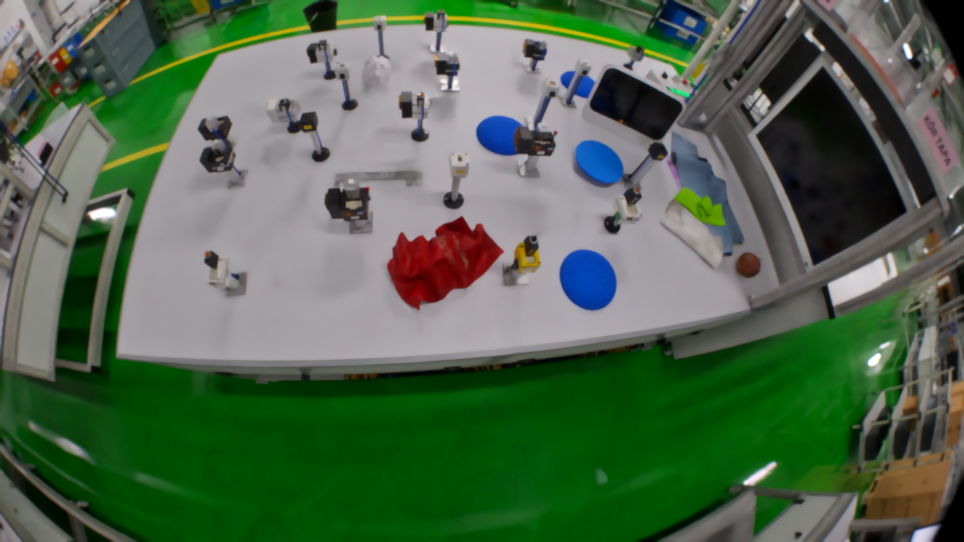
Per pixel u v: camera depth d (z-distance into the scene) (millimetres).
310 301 542
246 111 681
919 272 218
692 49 2925
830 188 387
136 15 1537
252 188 605
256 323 517
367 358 521
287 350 509
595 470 1273
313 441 1208
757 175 835
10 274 382
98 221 1386
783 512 713
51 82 2080
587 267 592
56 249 670
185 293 514
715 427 1375
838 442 1350
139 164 1567
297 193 611
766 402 1445
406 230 605
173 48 2085
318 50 642
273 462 1147
